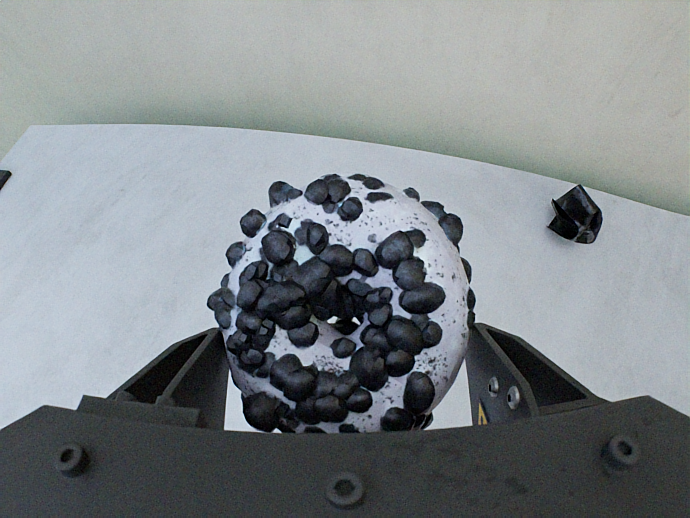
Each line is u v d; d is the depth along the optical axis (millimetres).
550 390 96
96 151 635
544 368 96
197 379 96
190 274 507
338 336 117
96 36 631
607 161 624
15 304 483
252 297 103
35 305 483
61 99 814
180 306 484
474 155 726
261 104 741
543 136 634
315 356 104
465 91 607
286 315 104
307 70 648
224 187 577
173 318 476
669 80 454
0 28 652
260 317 104
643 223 543
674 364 424
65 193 587
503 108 612
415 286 101
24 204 581
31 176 616
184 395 87
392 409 99
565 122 590
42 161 634
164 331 467
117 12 578
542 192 570
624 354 437
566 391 91
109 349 454
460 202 559
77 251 528
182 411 56
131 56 672
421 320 102
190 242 531
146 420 54
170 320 475
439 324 102
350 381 100
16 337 457
